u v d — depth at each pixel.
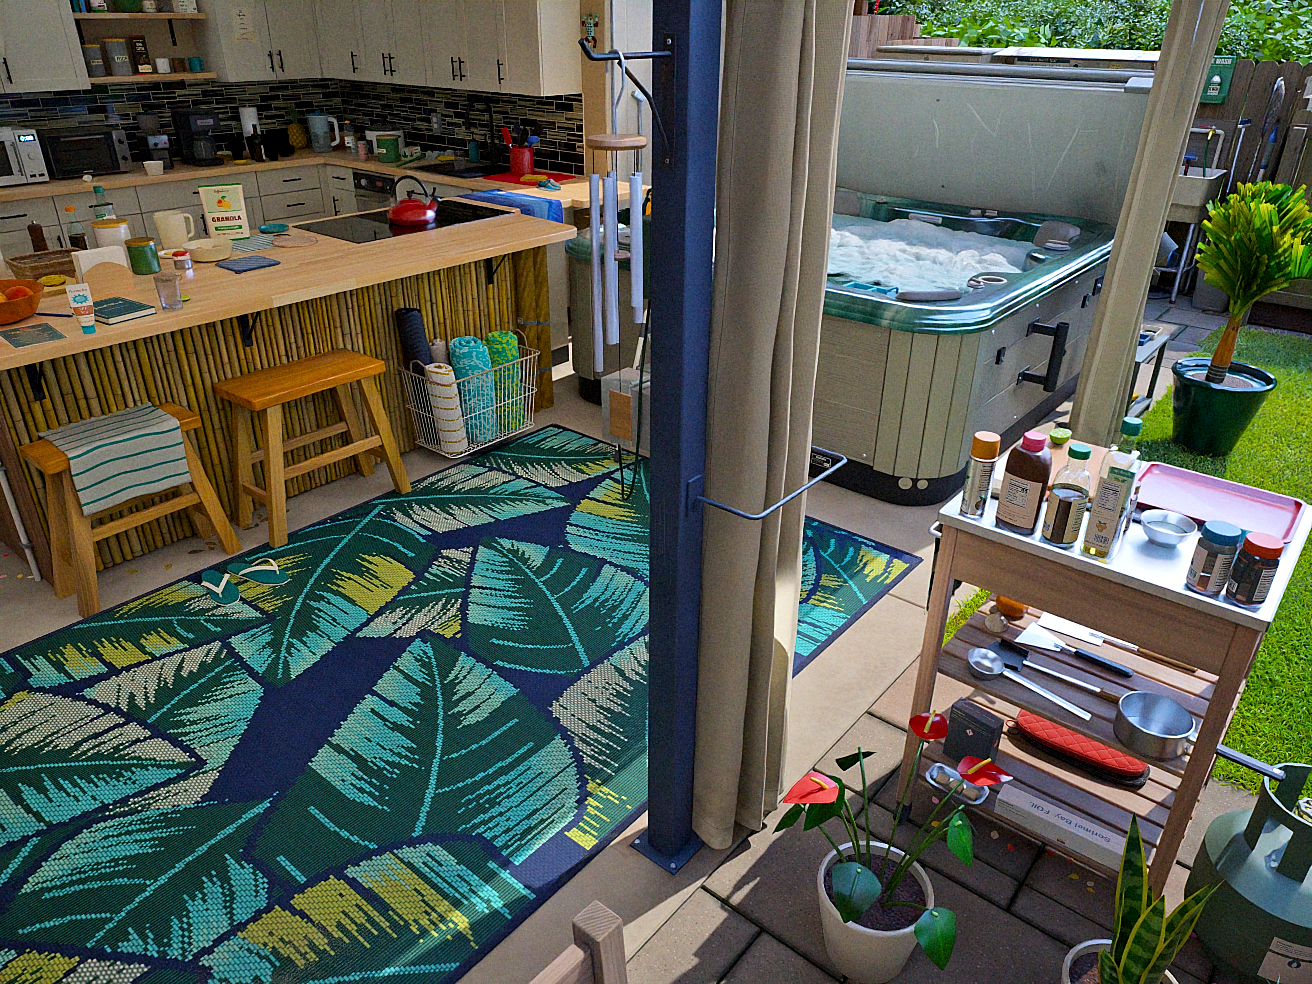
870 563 3.448
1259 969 1.872
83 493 2.976
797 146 1.548
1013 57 6.885
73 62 5.285
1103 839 2.067
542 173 5.700
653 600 1.941
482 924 2.076
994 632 2.284
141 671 2.854
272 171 6.083
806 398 1.820
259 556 3.456
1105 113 4.491
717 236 1.660
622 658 2.931
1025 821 2.156
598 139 1.387
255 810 2.364
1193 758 1.787
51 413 3.067
